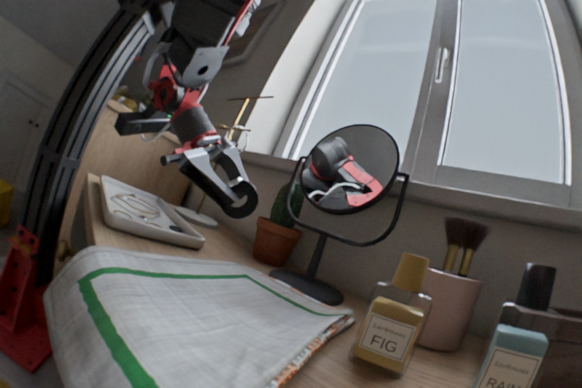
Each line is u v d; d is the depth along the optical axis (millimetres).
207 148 329
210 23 231
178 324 104
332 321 174
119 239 194
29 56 840
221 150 349
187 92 293
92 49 255
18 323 107
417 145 628
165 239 261
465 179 515
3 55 614
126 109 542
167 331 92
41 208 203
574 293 232
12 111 805
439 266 358
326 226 483
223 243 418
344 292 387
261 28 994
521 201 309
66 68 1175
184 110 302
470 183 506
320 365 142
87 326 64
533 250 294
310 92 921
